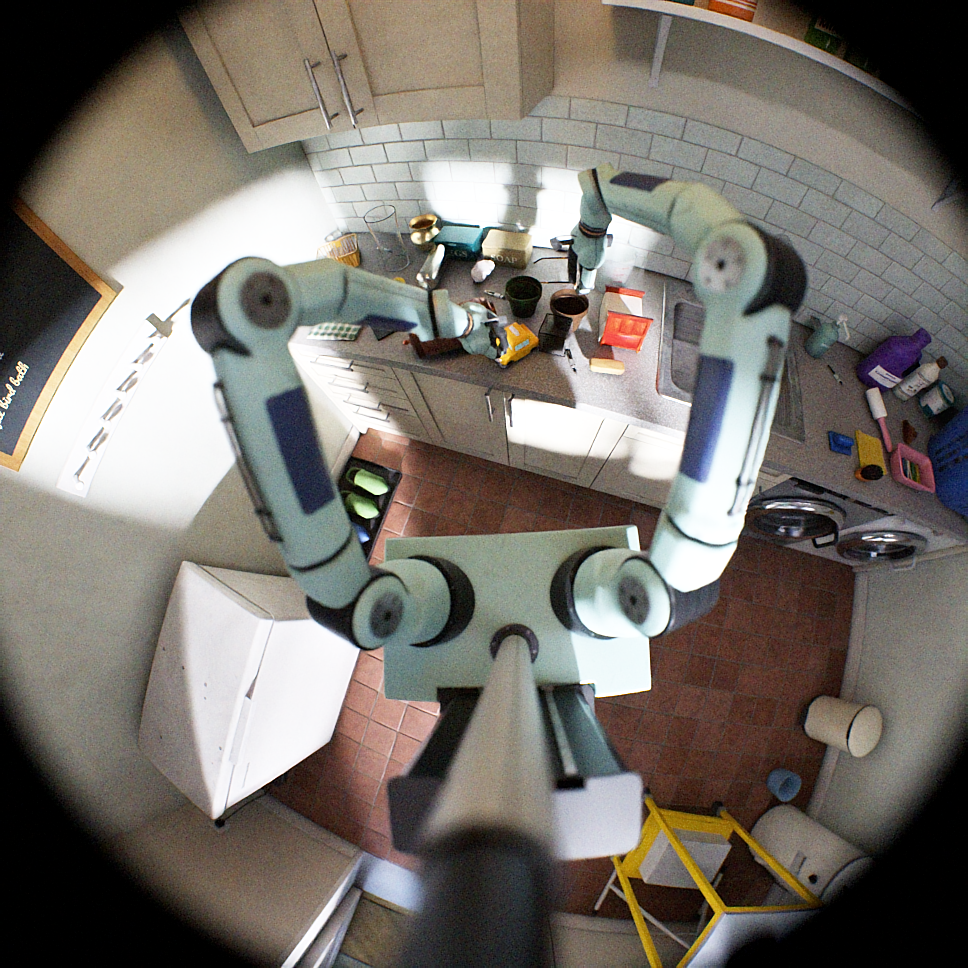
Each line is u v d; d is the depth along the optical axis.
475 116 0.512
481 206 1.022
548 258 1.056
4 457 0.347
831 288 0.762
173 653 0.770
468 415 1.293
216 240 0.768
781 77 0.365
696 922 0.800
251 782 0.769
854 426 0.796
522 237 1.033
